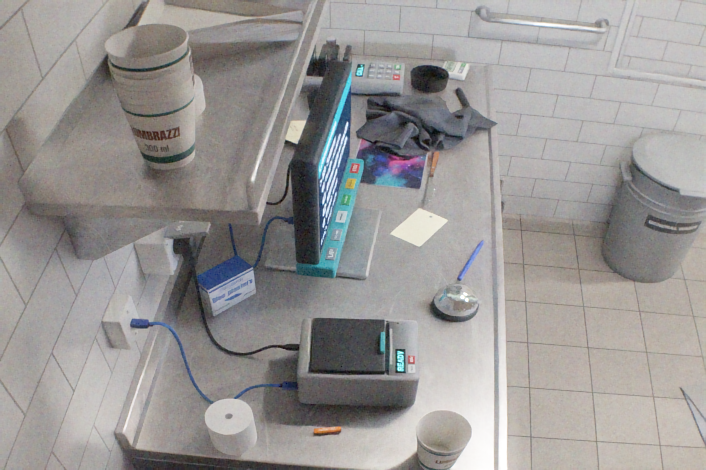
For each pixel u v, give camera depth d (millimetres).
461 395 1325
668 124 2449
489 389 1333
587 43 2218
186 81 755
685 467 2210
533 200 2849
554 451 2251
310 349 1257
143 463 1300
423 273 1509
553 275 2715
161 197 820
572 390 2394
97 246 962
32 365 887
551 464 2223
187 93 768
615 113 2443
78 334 1021
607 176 2696
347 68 1352
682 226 2409
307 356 1247
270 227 1591
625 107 2415
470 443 1263
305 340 1269
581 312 2603
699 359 2476
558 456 2240
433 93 1930
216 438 1207
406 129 1739
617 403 2362
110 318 1101
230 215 811
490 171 1718
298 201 1238
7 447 836
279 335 1407
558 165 2681
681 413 2336
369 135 1789
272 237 1572
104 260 1086
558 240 2832
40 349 905
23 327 853
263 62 1005
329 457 1245
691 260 2780
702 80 2269
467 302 1406
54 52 819
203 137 891
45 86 815
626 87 2343
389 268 1517
